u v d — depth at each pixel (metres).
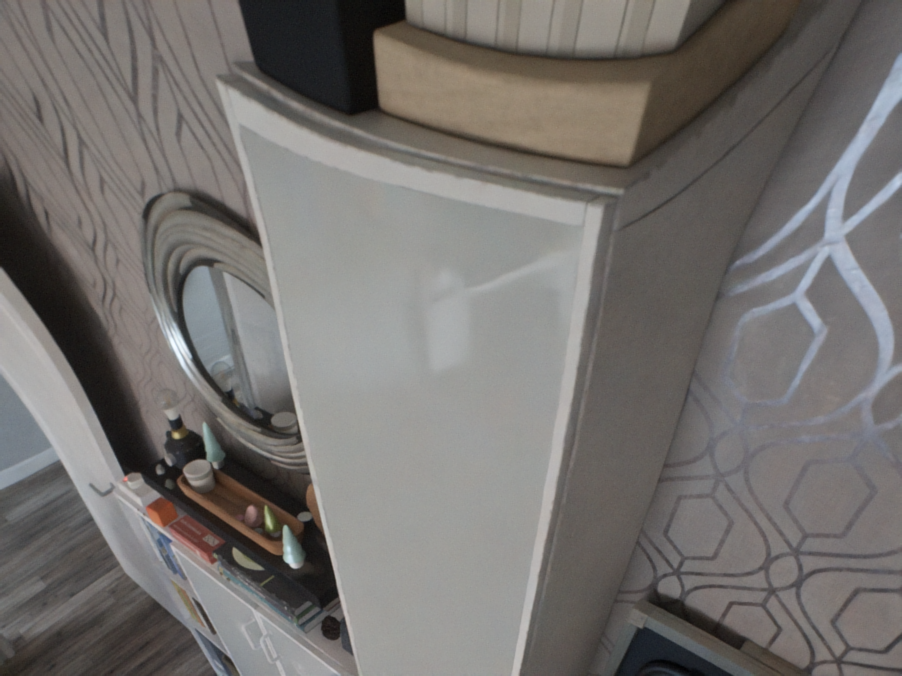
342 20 0.423
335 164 0.433
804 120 0.485
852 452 0.569
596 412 0.484
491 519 0.597
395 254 0.452
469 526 0.629
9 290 1.459
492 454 0.536
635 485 0.692
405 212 0.419
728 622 0.839
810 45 0.434
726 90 0.395
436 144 0.407
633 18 0.355
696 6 0.348
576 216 0.340
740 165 0.442
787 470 0.632
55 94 1.136
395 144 0.411
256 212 0.521
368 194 0.430
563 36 0.377
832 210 0.491
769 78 0.410
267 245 0.540
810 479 0.619
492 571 0.653
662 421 0.640
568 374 0.425
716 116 0.380
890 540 0.598
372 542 0.799
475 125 0.402
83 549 3.136
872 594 0.650
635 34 0.356
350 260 0.488
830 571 0.673
